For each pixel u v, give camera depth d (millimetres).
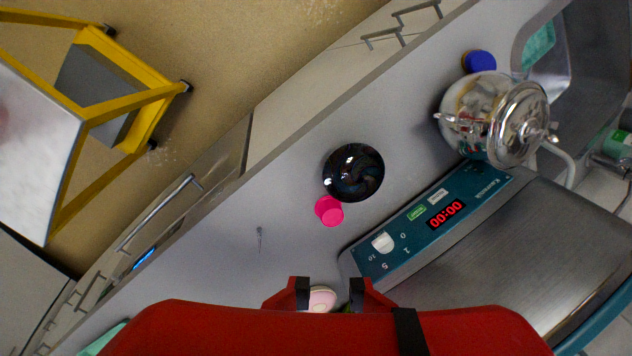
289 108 553
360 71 410
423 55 274
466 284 225
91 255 1317
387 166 336
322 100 426
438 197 324
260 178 307
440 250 273
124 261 576
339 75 483
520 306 176
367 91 282
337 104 296
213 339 91
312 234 365
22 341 779
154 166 1160
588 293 140
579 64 490
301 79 764
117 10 820
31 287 992
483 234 250
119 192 1179
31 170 350
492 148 220
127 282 350
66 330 544
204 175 630
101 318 375
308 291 147
